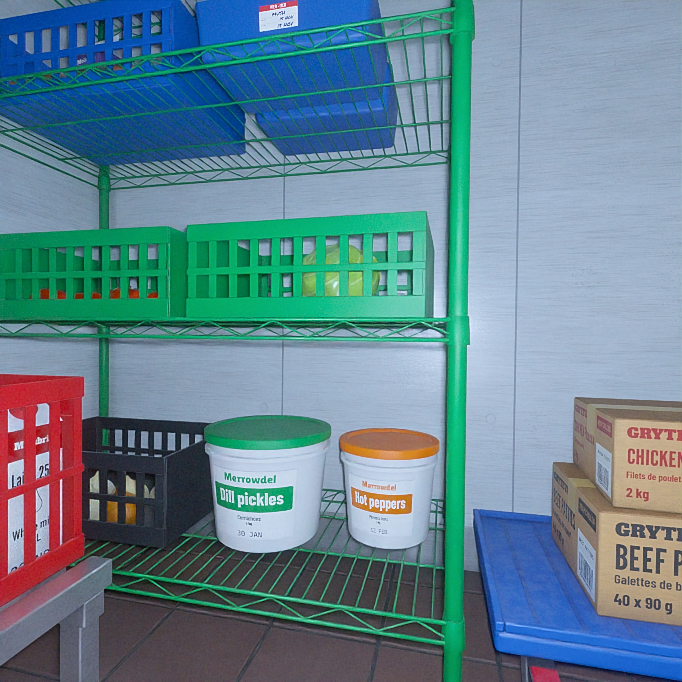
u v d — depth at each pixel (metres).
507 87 0.977
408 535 0.771
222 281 0.852
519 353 0.979
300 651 0.745
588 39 0.938
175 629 0.796
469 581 0.962
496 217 0.986
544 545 0.835
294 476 0.753
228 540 0.768
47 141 1.058
